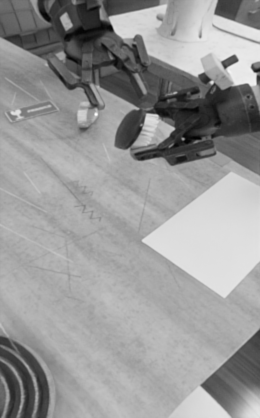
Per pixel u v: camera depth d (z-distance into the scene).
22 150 0.525
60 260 0.396
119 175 0.495
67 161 0.512
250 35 0.829
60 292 0.369
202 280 0.383
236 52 0.752
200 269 0.393
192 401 0.843
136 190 0.476
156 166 0.511
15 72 0.700
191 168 0.510
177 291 0.374
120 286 0.376
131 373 0.313
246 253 0.409
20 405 0.271
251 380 0.932
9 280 0.376
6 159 0.510
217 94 0.335
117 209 0.451
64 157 0.517
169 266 0.395
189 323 0.350
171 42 0.772
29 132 0.556
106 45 0.383
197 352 0.329
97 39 0.389
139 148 0.389
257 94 0.338
